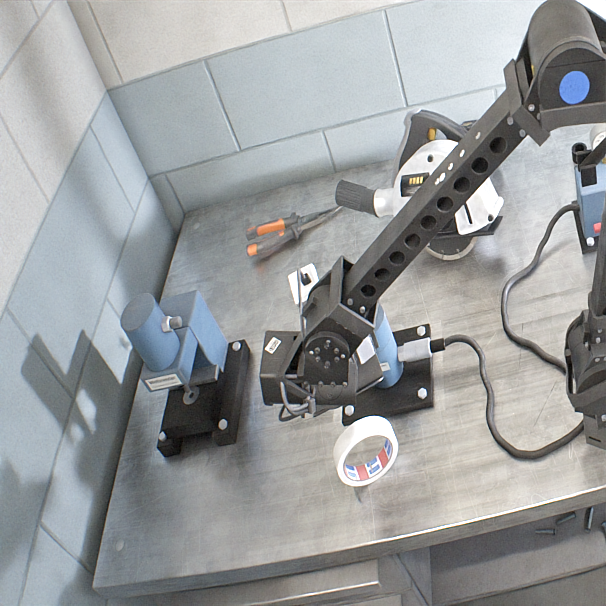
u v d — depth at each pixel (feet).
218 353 3.506
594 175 3.847
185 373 3.097
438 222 2.222
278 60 4.109
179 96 4.060
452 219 3.910
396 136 4.648
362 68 4.290
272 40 4.022
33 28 3.139
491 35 4.373
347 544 2.957
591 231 4.028
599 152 3.819
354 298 2.327
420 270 4.032
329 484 3.159
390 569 3.344
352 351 2.409
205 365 3.404
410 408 3.386
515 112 1.972
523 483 3.113
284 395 2.360
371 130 4.573
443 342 3.477
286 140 4.454
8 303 2.728
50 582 2.656
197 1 3.746
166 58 3.890
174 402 3.296
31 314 2.898
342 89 4.341
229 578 2.930
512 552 5.249
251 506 3.092
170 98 4.050
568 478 3.113
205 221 4.492
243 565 2.894
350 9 4.040
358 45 4.191
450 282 3.953
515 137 2.101
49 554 2.697
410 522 3.017
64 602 2.723
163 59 3.888
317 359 2.344
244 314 3.907
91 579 2.982
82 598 2.871
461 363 3.579
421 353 3.450
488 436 3.286
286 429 3.373
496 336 3.677
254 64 4.080
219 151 4.368
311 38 4.083
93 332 3.437
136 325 2.861
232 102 4.189
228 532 3.003
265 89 4.199
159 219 4.426
